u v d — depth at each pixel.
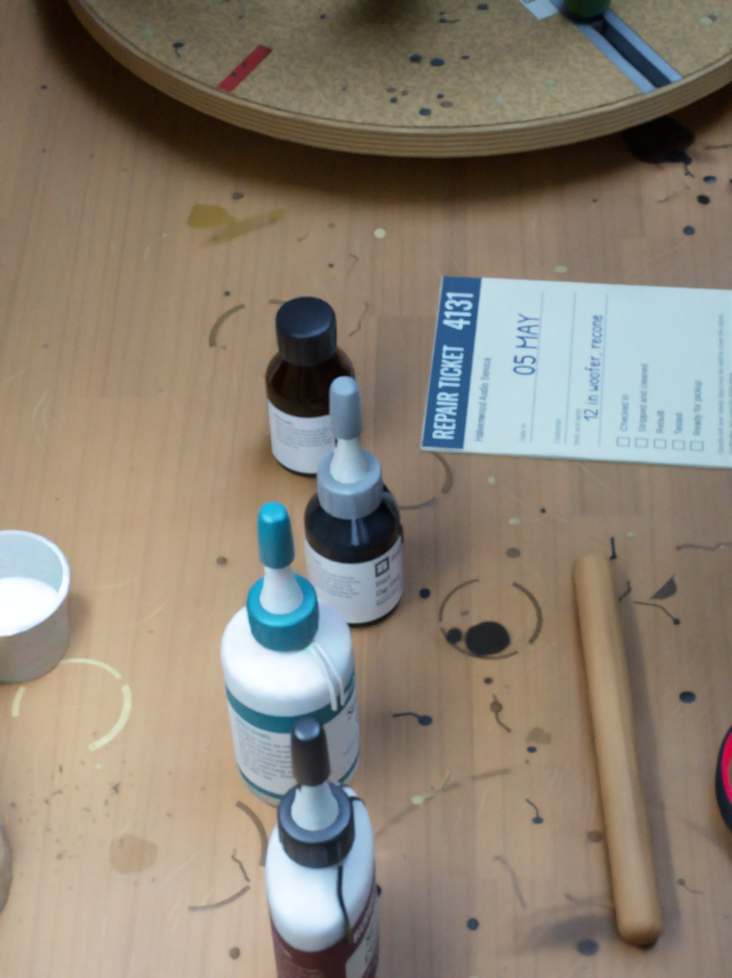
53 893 0.737
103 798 0.762
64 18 1.081
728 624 0.805
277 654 0.701
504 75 0.961
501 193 0.978
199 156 1.004
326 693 0.706
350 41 0.983
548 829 0.746
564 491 0.853
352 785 0.762
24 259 0.959
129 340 0.921
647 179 0.980
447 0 1.001
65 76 1.049
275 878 0.650
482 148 0.946
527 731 0.775
